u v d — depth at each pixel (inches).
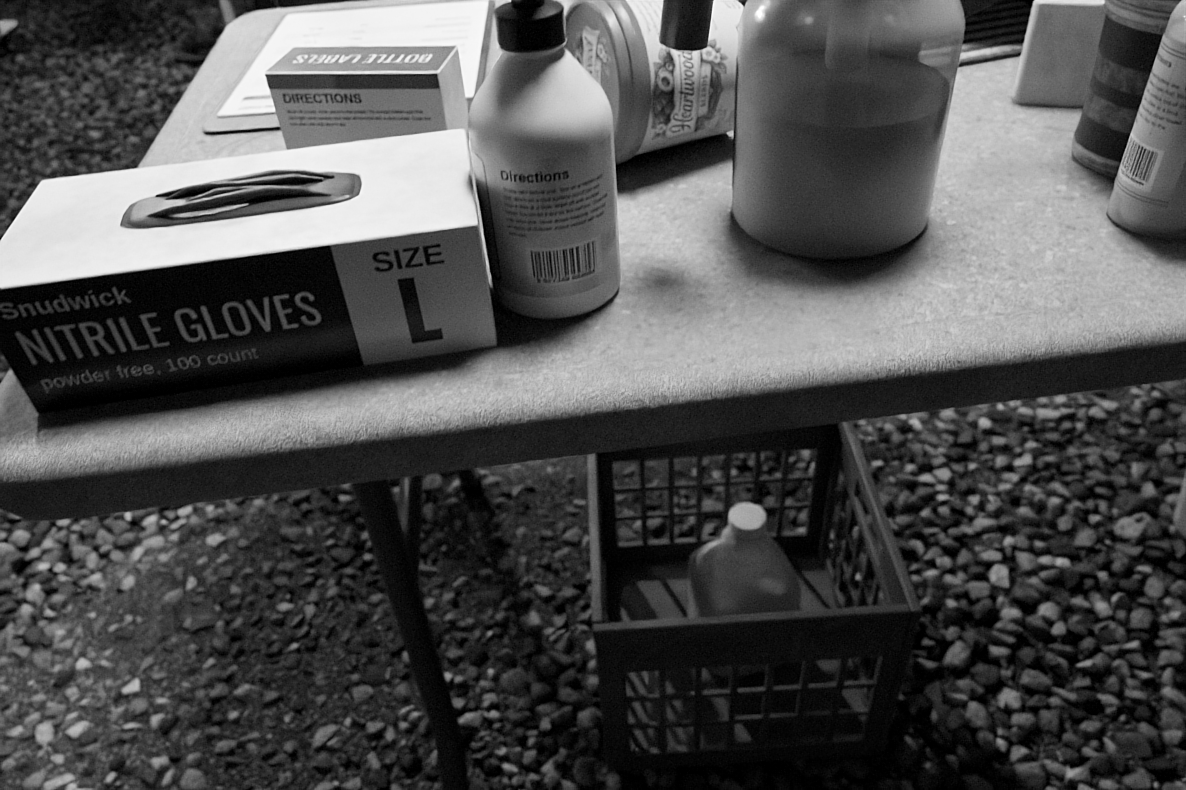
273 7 124.87
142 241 17.66
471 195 18.40
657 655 36.63
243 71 33.25
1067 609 48.71
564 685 46.72
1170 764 41.54
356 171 19.56
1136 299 19.40
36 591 53.26
